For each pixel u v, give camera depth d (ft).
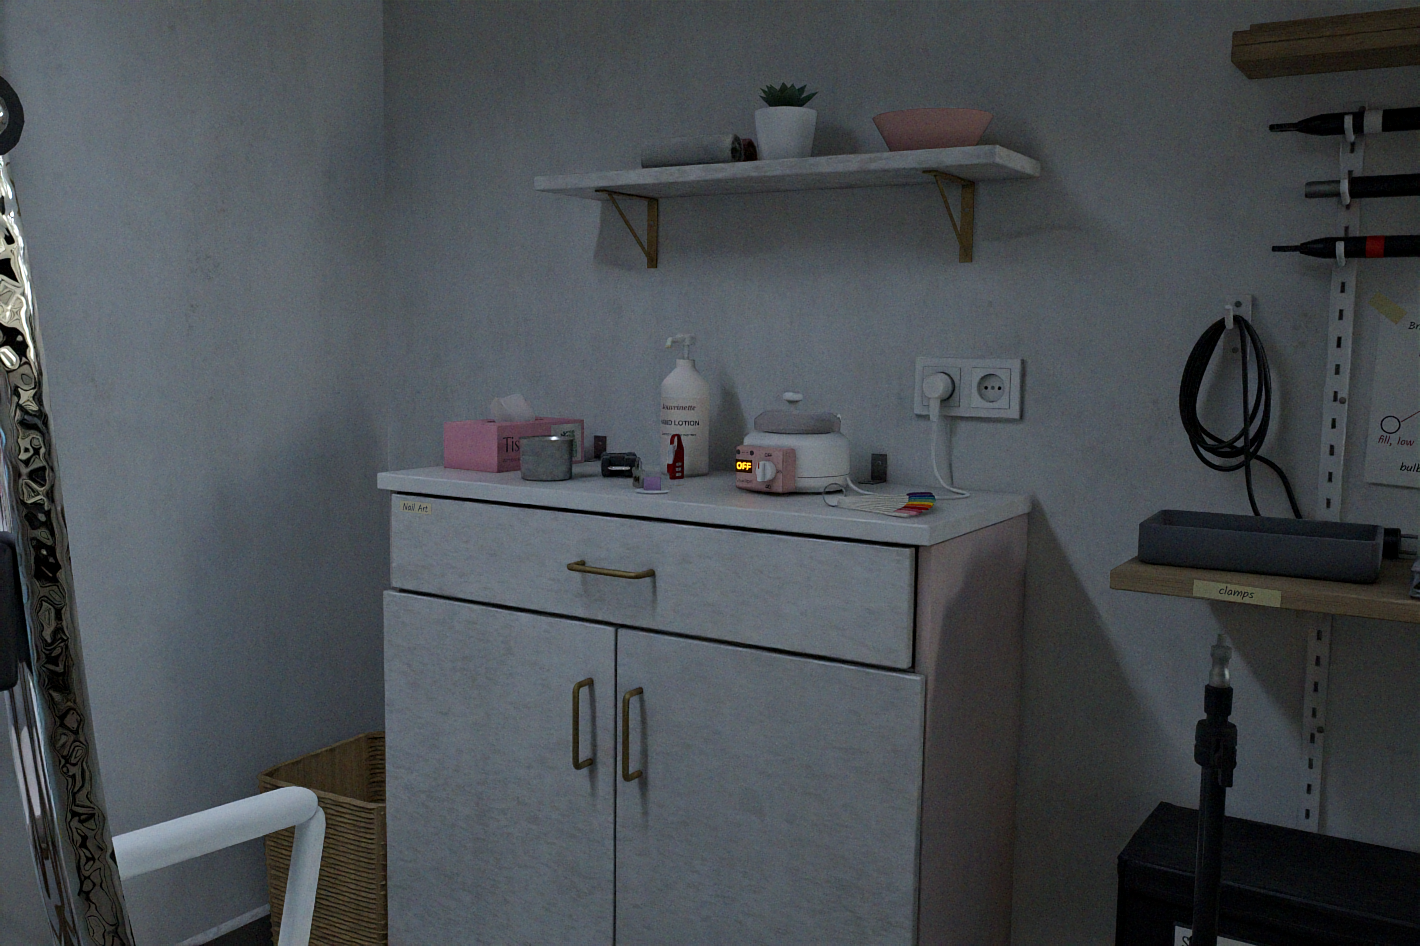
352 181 7.415
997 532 5.342
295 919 3.378
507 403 6.555
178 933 6.769
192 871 6.816
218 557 6.817
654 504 5.302
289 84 6.994
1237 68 5.115
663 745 5.395
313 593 7.382
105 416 6.213
